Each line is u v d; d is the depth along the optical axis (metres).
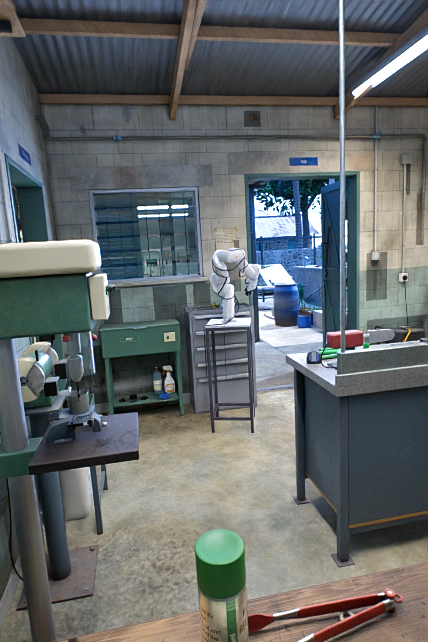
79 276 1.121
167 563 1.954
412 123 4.063
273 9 2.640
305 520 2.204
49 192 3.488
